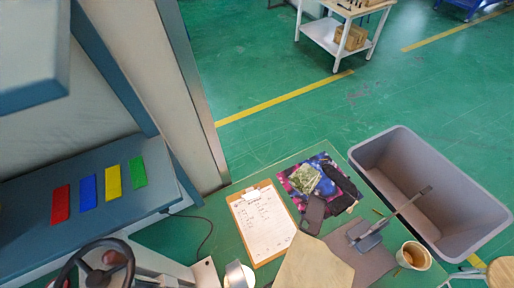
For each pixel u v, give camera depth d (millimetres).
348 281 759
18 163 524
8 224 459
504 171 1868
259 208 973
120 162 539
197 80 581
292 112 2385
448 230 1383
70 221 457
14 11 238
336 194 998
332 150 1140
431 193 1404
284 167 1094
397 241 873
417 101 2397
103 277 363
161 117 618
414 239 874
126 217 457
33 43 195
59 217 461
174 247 897
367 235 822
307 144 2126
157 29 458
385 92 2503
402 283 791
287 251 866
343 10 2224
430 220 1479
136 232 939
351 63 2851
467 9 3244
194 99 620
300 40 3233
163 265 578
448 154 1990
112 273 368
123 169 527
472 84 2516
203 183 966
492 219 1134
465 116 2242
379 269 785
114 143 575
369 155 1529
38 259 417
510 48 2886
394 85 2565
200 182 949
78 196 490
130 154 552
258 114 2390
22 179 523
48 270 829
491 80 2541
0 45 195
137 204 473
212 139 777
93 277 361
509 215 1064
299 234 898
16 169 532
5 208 481
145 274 502
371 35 3226
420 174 1426
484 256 1506
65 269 368
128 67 484
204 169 894
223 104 2507
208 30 3533
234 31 3476
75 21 347
